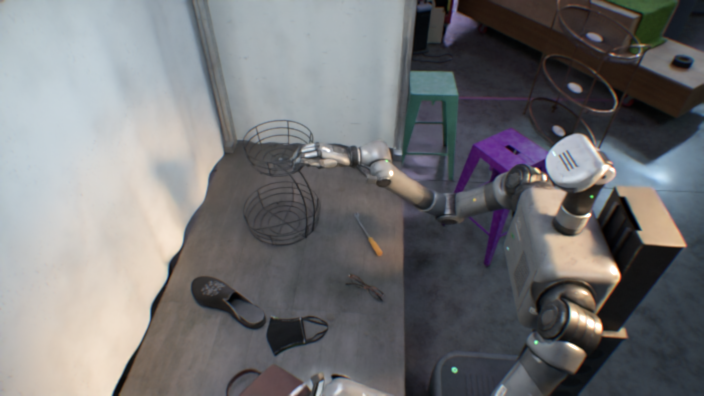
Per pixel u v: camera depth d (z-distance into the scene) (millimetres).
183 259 1626
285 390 1198
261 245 1672
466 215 1436
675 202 2912
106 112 1188
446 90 2709
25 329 934
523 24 4154
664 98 3377
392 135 2042
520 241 1153
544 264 1003
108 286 1210
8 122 859
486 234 2716
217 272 1585
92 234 1135
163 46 1467
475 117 3595
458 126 3507
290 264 1610
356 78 1852
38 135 943
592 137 3229
